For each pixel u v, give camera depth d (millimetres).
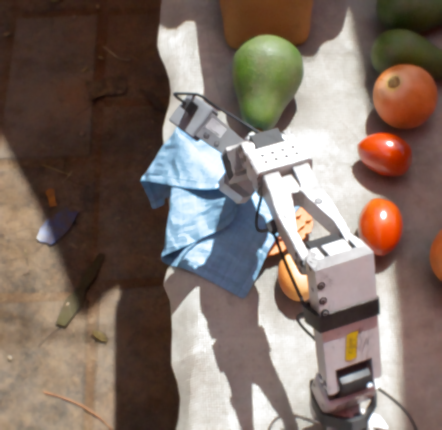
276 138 773
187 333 900
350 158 1012
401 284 923
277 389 856
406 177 1000
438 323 900
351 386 720
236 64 998
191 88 1063
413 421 803
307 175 744
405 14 1071
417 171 1005
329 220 720
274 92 984
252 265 917
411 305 910
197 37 1108
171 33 1135
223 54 1094
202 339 883
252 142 776
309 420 840
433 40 1119
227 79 1072
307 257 673
